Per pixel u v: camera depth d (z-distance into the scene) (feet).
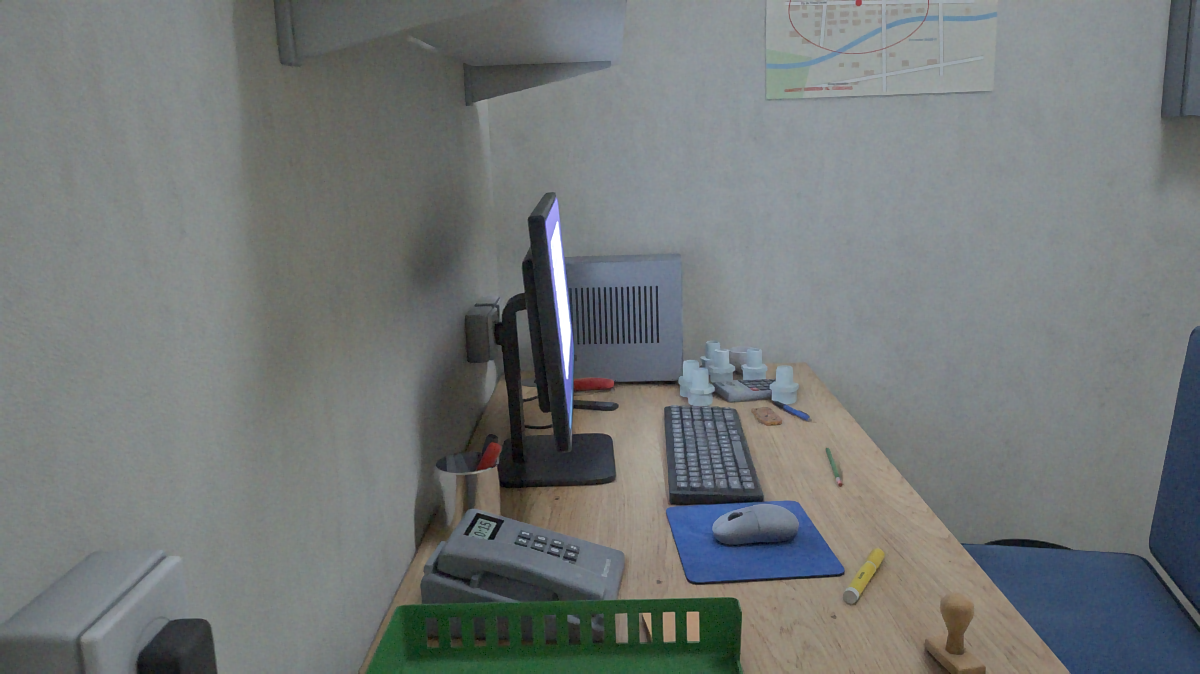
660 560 3.792
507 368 4.789
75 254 1.584
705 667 2.994
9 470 1.397
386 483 3.591
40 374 1.479
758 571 3.637
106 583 1.475
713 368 6.427
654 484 4.625
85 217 1.618
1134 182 6.808
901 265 6.971
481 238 6.279
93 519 1.613
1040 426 7.214
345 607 3.024
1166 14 6.558
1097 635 4.685
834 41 6.632
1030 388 7.151
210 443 2.077
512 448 4.880
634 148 6.829
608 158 6.848
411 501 3.998
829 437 5.236
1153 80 6.654
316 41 2.590
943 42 6.618
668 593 3.515
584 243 6.985
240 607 2.210
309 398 2.741
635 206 6.919
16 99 1.441
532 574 3.180
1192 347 5.197
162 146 1.900
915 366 7.133
